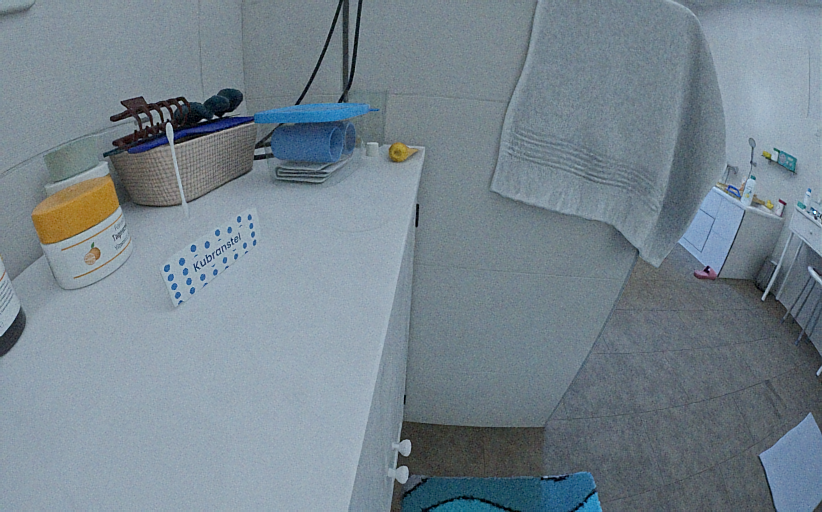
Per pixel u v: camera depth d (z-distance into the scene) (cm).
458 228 53.4
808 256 92.7
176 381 8.9
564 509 56.5
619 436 74.7
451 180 49.4
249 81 44.0
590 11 32.4
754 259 142.3
